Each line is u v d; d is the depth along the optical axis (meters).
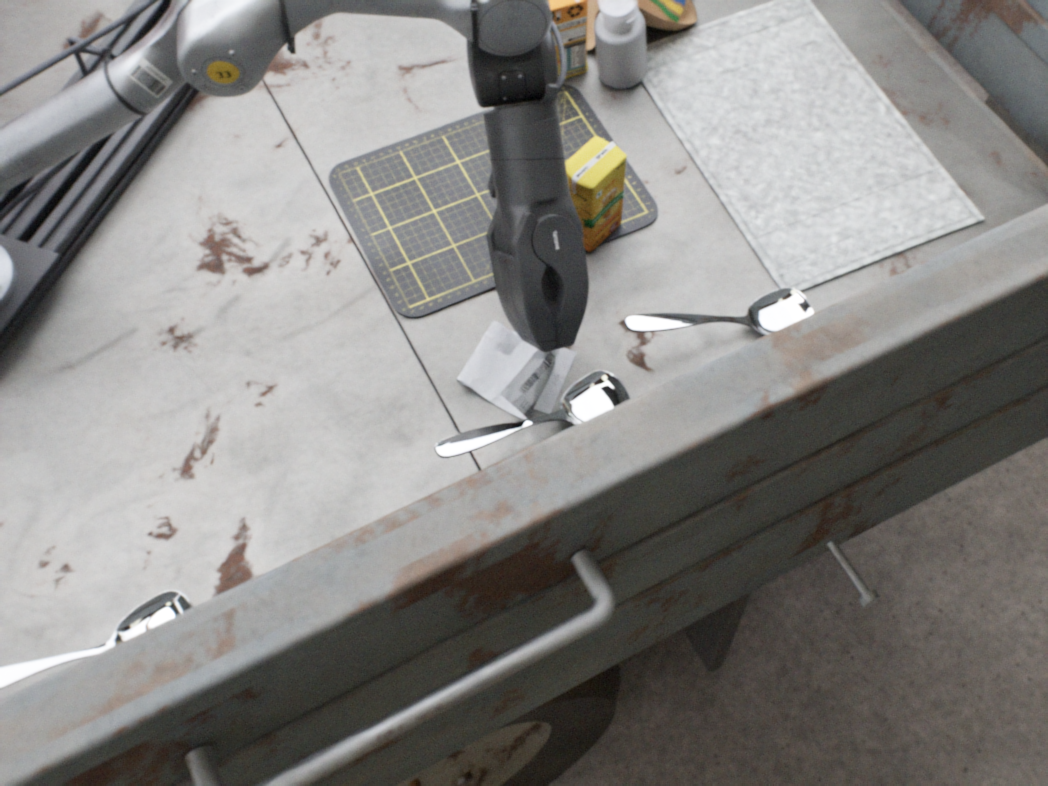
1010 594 1.836
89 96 0.943
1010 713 1.744
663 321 1.096
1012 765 1.707
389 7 0.903
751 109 1.299
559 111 1.297
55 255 1.149
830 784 1.689
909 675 1.769
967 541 1.880
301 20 0.895
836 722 1.733
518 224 1.002
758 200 1.233
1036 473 1.943
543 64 0.970
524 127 0.982
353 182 1.243
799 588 1.836
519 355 1.132
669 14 1.356
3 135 0.973
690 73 1.326
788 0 1.386
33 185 1.035
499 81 0.974
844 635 1.799
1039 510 1.909
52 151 0.972
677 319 1.102
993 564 1.861
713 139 1.276
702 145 1.272
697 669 1.770
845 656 1.782
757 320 1.154
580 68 1.319
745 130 1.283
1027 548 1.875
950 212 1.225
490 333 1.134
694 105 1.301
